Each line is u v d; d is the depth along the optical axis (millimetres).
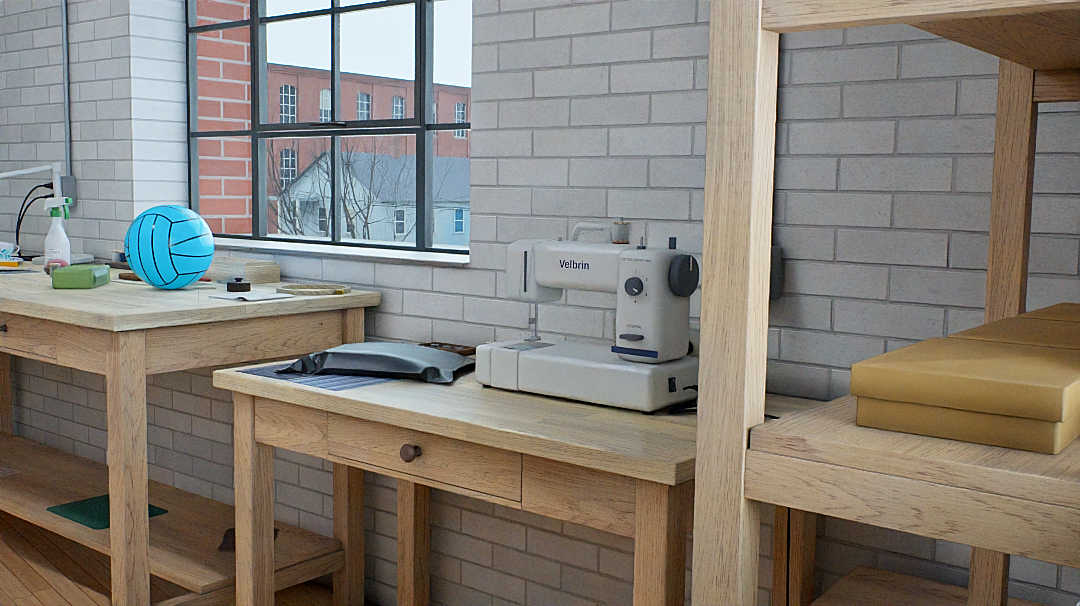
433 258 2746
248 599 2318
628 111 2316
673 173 2257
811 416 908
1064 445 804
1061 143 1786
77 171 3772
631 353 1951
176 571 2612
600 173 2374
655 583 1651
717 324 871
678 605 1674
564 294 2460
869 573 1963
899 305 1975
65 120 3763
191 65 3666
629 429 1797
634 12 2290
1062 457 780
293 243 3336
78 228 3794
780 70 2090
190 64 3662
